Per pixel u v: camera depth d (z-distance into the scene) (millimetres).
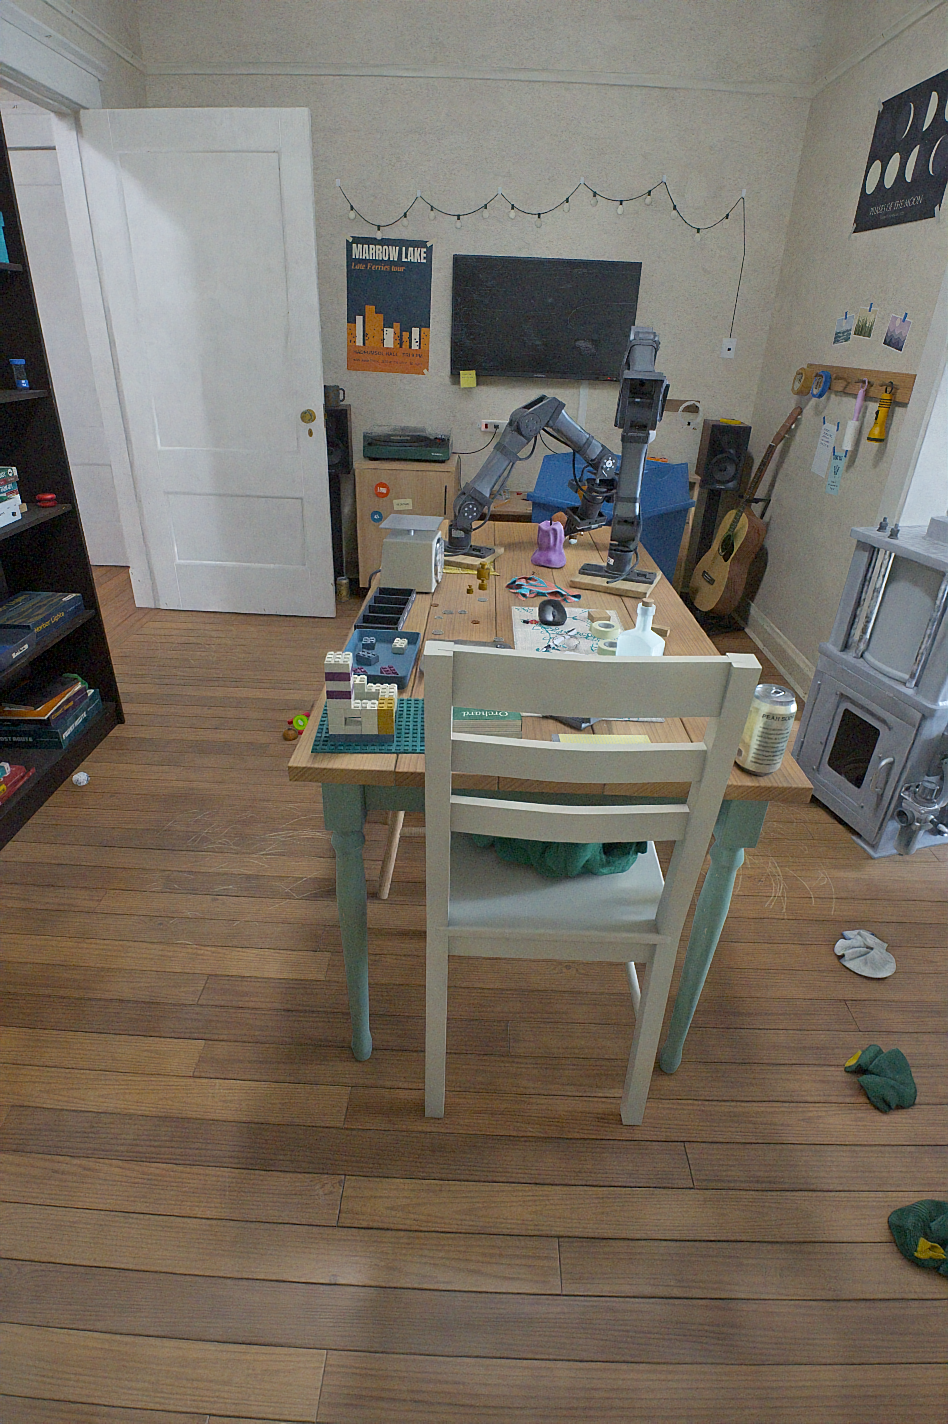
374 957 1625
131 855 1902
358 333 3507
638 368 1563
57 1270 1043
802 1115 1312
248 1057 1386
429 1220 1136
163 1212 1127
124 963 1578
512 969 1608
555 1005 1524
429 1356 974
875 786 1965
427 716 884
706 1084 1366
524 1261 1087
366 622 1461
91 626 2341
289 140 2571
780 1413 922
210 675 2894
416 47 2957
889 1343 993
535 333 3412
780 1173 1216
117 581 3903
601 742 1063
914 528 1989
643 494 2668
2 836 1898
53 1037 1402
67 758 2203
